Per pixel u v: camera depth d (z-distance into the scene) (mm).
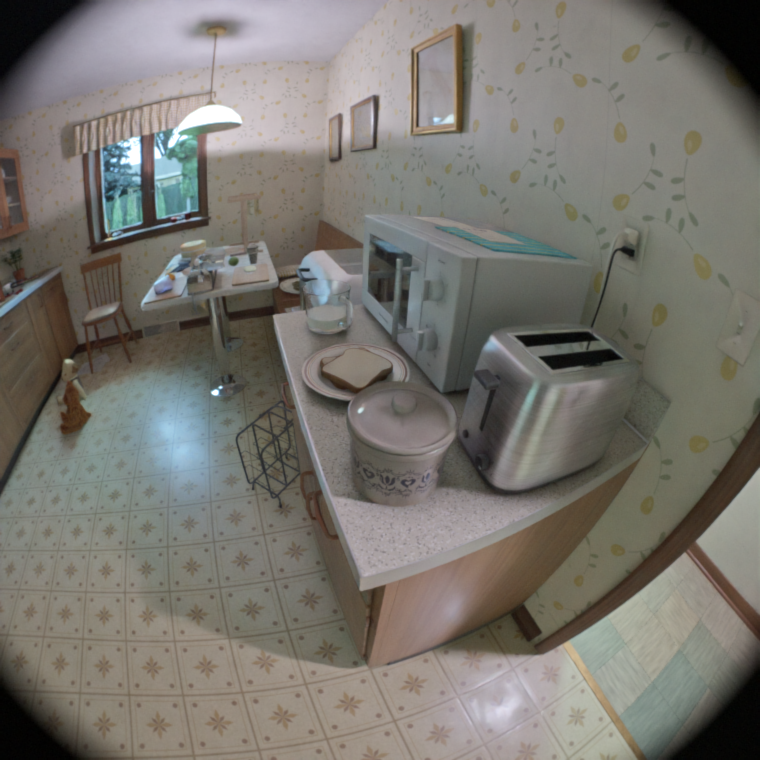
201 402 2068
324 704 758
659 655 719
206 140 2101
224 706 687
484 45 659
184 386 2200
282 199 2662
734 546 834
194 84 1754
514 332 501
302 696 776
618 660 766
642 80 329
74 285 2239
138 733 506
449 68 834
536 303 609
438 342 625
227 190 2440
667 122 331
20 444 1442
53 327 1993
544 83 554
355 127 1765
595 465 508
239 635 946
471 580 522
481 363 468
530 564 635
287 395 2178
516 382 398
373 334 866
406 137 1280
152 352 2577
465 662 899
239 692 748
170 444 1734
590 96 459
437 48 833
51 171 1580
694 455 446
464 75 804
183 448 1722
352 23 1276
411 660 919
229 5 887
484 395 463
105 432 1737
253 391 2195
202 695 702
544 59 511
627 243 532
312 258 1350
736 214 282
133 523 1265
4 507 1060
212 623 964
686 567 1030
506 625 1012
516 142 739
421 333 621
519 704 718
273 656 897
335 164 2313
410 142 1261
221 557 1223
